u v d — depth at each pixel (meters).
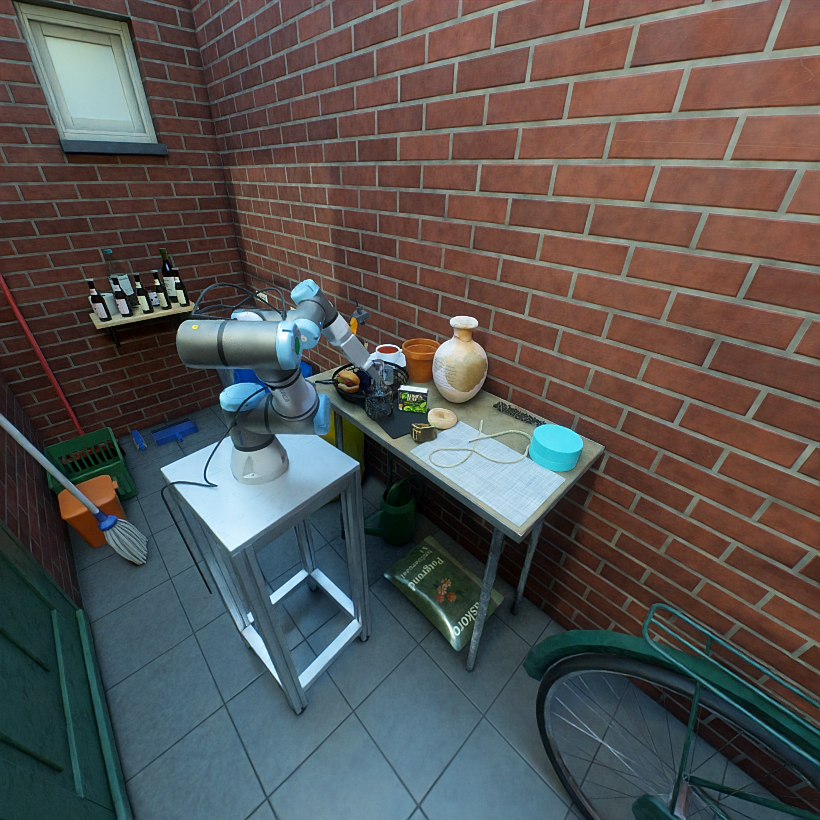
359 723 1.117
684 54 0.612
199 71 1.841
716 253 0.681
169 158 1.908
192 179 2.016
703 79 0.607
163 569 1.539
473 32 0.848
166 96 1.795
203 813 0.935
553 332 0.983
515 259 0.986
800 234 0.592
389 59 1.038
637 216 0.751
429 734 1.098
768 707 0.591
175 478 0.812
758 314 0.668
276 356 0.529
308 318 0.725
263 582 0.760
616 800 0.976
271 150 1.651
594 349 0.919
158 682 1.188
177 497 0.855
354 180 1.328
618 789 0.995
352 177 1.330
